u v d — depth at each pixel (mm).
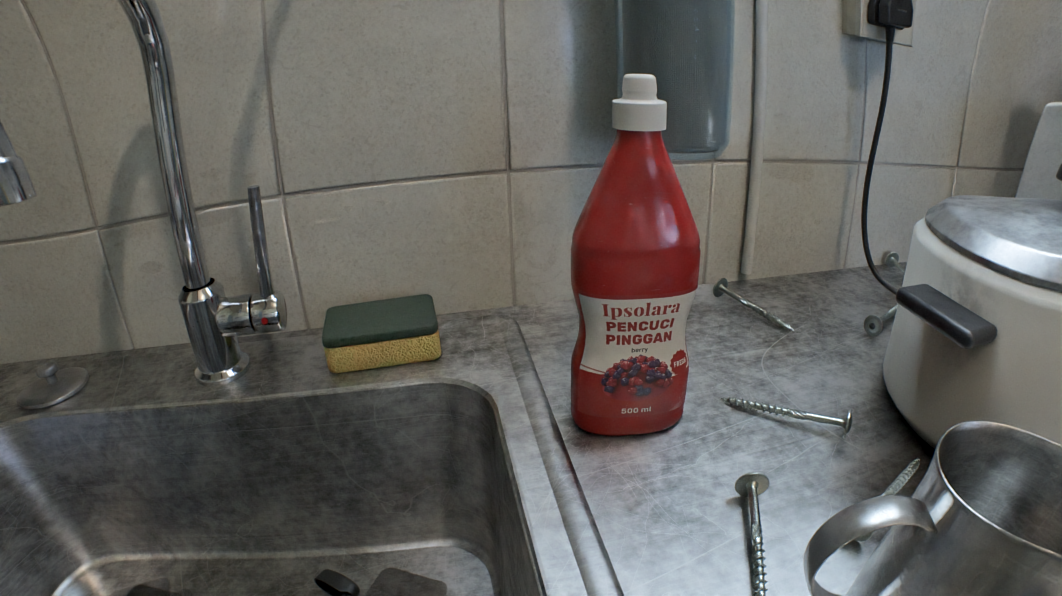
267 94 421
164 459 408
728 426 367
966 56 529
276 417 416
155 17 303
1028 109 581
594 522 295
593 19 449
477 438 437
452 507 477
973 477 191
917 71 525
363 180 470
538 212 515
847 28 480
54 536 395
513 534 334
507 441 361
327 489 449
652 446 354
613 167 300
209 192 442
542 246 530
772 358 444
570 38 453
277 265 484
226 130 423
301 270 491
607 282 316
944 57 524
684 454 344
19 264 418
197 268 394
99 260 438
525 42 447
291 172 452
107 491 407
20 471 371
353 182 468
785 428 360
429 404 438
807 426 359
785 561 257
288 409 416
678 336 340
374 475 452
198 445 411
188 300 393
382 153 463
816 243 593
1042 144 465
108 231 429
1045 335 232
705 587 249
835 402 381
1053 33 539
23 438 369
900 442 330
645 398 349
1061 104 445
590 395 351
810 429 356
